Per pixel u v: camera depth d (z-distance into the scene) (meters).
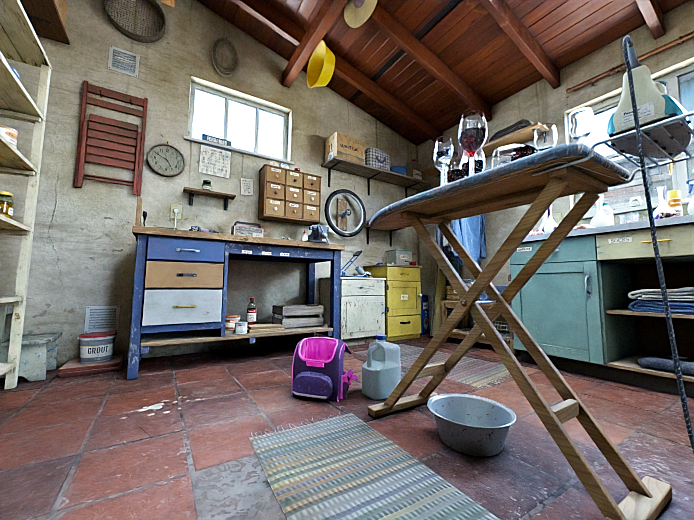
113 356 2.026
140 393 1.477
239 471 0.869
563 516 0.707
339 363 1.421
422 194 1.055
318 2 2.383
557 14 2.125
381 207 3.503
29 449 0.973
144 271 1.759
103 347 1.886
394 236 3.576
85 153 2.098
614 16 2.067
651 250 1.576
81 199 2.068
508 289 1.061
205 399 1.414
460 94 2.794
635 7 1.994
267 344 2.673
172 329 1.813
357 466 0.889
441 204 1.103
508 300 1.060
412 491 0.783
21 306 1.569
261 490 0.789
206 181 2.415
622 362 1.738
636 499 0.715
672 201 1.800
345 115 3.327
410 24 2.404
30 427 1.122
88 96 2.131
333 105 3.251
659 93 0.610
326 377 1.393
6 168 1.565
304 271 2.919
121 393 1.475
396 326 2.953
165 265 1.804
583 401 1.422
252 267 2.654
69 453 0.952
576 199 2.443
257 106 2.892
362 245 3.315
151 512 0.709
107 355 1.909
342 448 0.987
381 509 0.719
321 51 2.526
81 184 2.041
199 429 1.117
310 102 3.101
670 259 1.628
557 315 1.934
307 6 2.432
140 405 1.331
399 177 3.394
